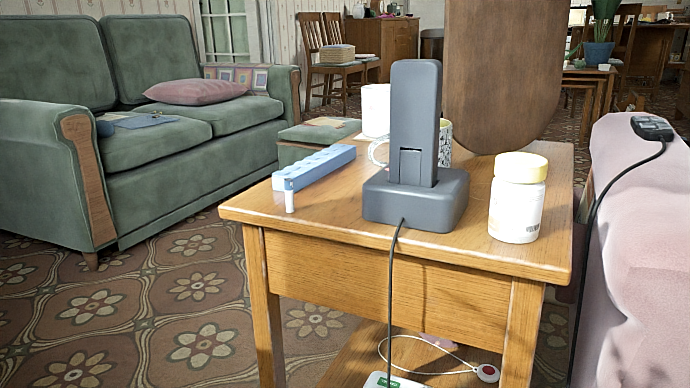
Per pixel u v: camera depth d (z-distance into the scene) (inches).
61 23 78.54
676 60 216.18
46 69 76.09
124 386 44.82
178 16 102.74
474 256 18.27
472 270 19.63
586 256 26.26
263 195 24.61
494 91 29.15
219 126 83.79
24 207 65.53
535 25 28.35
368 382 33.01
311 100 181.27
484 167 28.36
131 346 50.35
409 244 19.36
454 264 19.91
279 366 27.65
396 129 19.93
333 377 35.69
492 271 18.19
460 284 20.11
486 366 35.63
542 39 28.81
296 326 53.03
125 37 89.48
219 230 77.80
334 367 36.71
